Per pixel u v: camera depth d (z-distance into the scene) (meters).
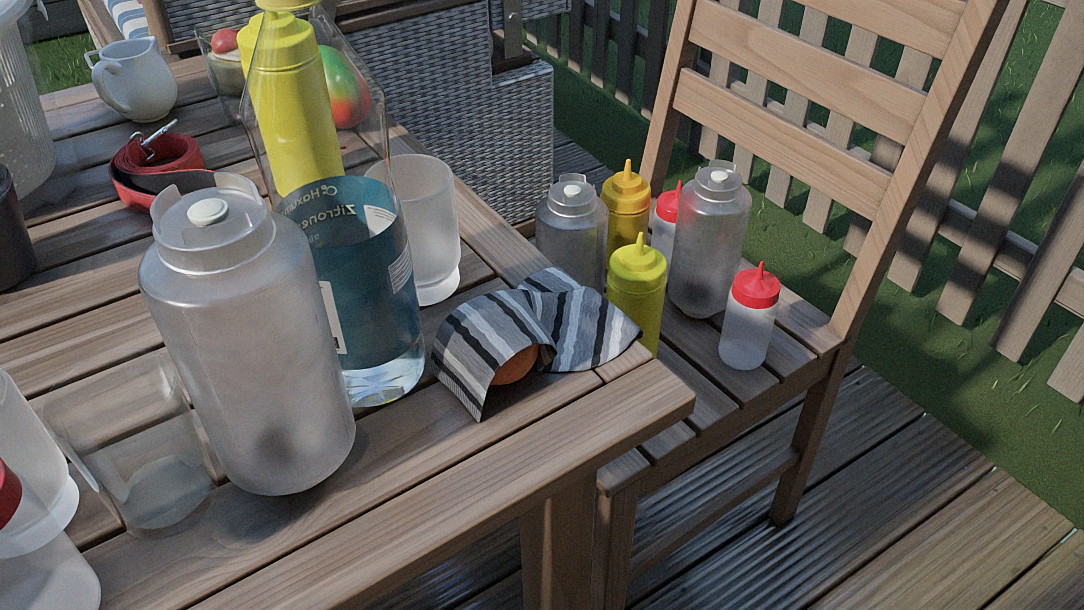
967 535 1.325
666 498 1.381
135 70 0.848
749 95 1.898
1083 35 1.236
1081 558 1.293
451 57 1.539
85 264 0.707
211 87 0.959
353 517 0.516
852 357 1.633
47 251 0.722
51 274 0.697
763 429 1.494
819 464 1.433
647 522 1.346
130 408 0.582
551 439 0.559
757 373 0.996
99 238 0.736
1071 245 1.374
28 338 0.637
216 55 0.920
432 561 0.506
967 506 1.368
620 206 1.063
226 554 0.493
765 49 1.028
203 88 0.958
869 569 1.279
